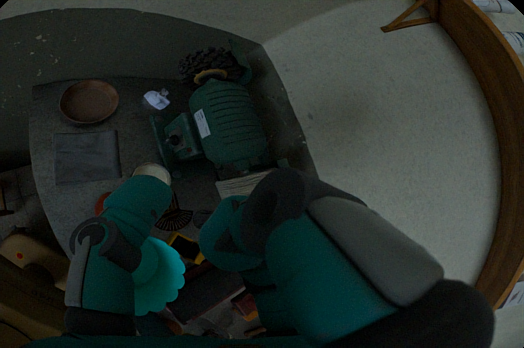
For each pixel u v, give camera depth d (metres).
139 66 0.363
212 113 0.319
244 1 0.217
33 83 0.188
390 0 0.167
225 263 0.056
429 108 0.258
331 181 0.453
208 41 0.349
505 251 0.139
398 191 0.355
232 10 0.243
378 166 0.369
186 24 0.258
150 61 0.360
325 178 0.461
